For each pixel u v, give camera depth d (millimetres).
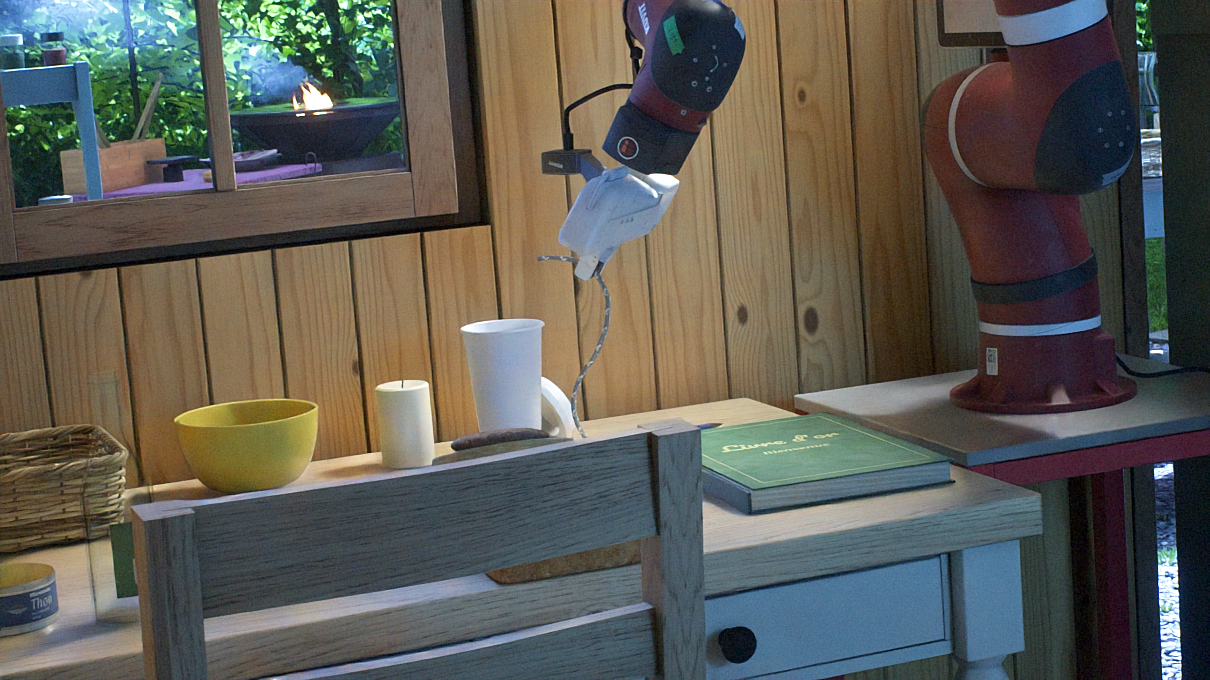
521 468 1619
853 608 2182
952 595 2222
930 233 2881
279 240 2611
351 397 2632
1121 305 2996
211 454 2402
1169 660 4159
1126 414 2528
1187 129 2915
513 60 2656
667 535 1681
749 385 2814
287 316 2594
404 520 1584
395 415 2530
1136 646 3065
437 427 2680
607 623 1685
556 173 2458
